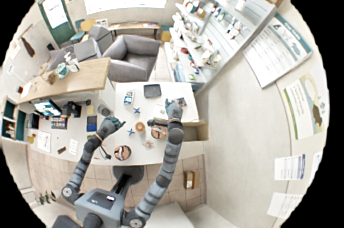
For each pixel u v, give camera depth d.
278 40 0.260
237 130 0.855
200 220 0.769
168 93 0.950
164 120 0.730
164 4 1.524
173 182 1.308
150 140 0.776
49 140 0.525
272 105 0.459
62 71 0.426
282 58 0.287
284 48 0.237
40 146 0.451
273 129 0.441
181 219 0.687
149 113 0.851
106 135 0.418
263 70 0.497
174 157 0.339
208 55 0.876
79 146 0.626
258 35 0.426
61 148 0.549
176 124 0.378
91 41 0.989
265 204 0.244
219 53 0.905
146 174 1.293
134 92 0.877
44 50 1.162
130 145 0.733
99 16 1.441
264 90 0.527
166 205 1.056
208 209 0.989
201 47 1.141
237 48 0.679
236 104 0.871
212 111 1.302
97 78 0.522
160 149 0.765
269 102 0.487
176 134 0.323
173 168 0.364
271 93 0.460
